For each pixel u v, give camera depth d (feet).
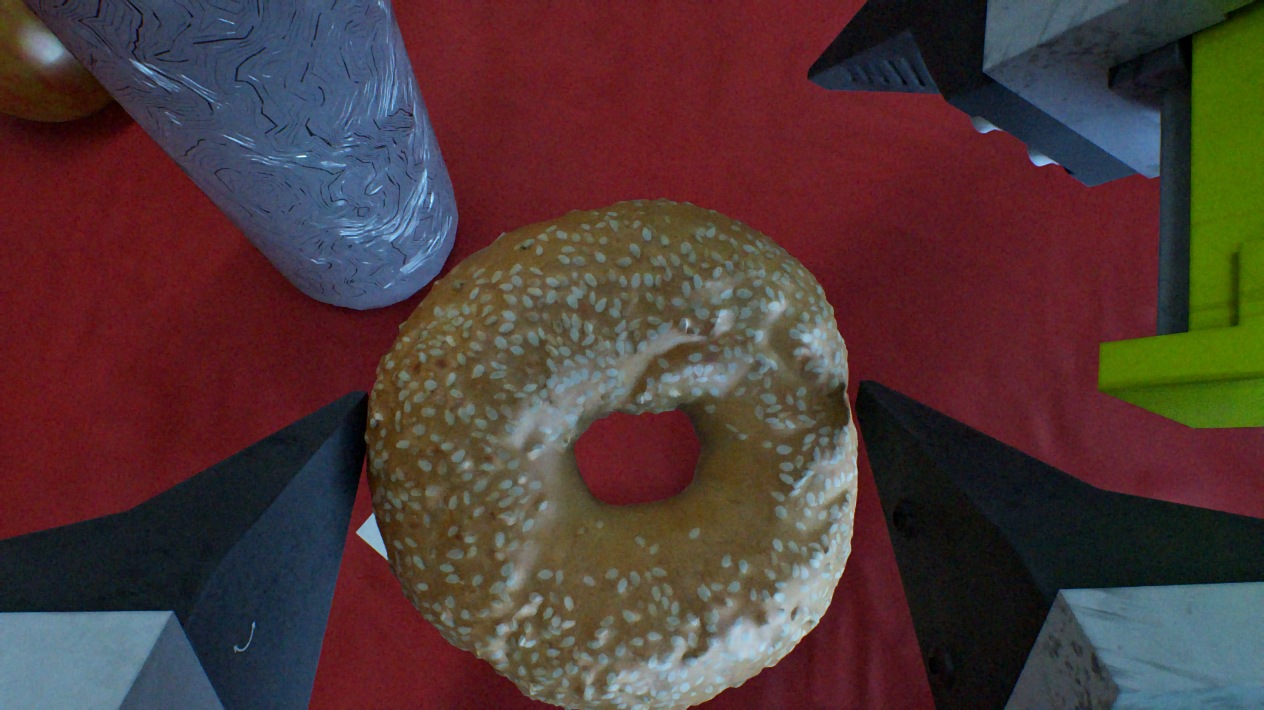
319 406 0.933
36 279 0.966
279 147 0.614
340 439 0.389
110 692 0.215
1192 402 0.279
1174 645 0.224
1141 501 0.297
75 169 1.013
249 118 0.573
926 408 0.394
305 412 0.930
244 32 0.502
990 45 0.333
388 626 0.863
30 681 0.218
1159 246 0.298
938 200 1.049
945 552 0.326
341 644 0.856
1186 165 0.296
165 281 0.972
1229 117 0.272
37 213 0.993
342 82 0.599
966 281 1.015
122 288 0.967
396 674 0.849
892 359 0.979
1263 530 0.274
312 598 0.348
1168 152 0.304
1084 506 0.294
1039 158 0.398
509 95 1.071
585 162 1.044
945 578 0.326
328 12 0.542
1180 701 0.216
